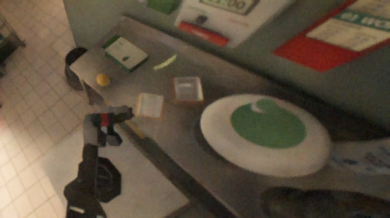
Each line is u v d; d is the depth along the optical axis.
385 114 0.437
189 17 0.538
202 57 0.721
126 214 0.678
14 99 2.267
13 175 1.854
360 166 0.434
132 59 0.830
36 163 1.783
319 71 0.438
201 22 0.503
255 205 0.533
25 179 1.773
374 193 0.451
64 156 0.878
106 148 0.801
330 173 0.493
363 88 0.436
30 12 2.834
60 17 2.451
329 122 0.520
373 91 0.426
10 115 2.195
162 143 0.701
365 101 0.450
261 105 0.470
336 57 0.397
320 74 0.483
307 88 0.531
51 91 2.038
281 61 0.535
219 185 0.584
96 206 0.396
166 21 0.777
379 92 0.420
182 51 0.784
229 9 0.435
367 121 0.474
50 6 2.650
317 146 0.422
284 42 0.488
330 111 0.500
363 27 0.344
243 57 0.618
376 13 0.328
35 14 2.751
